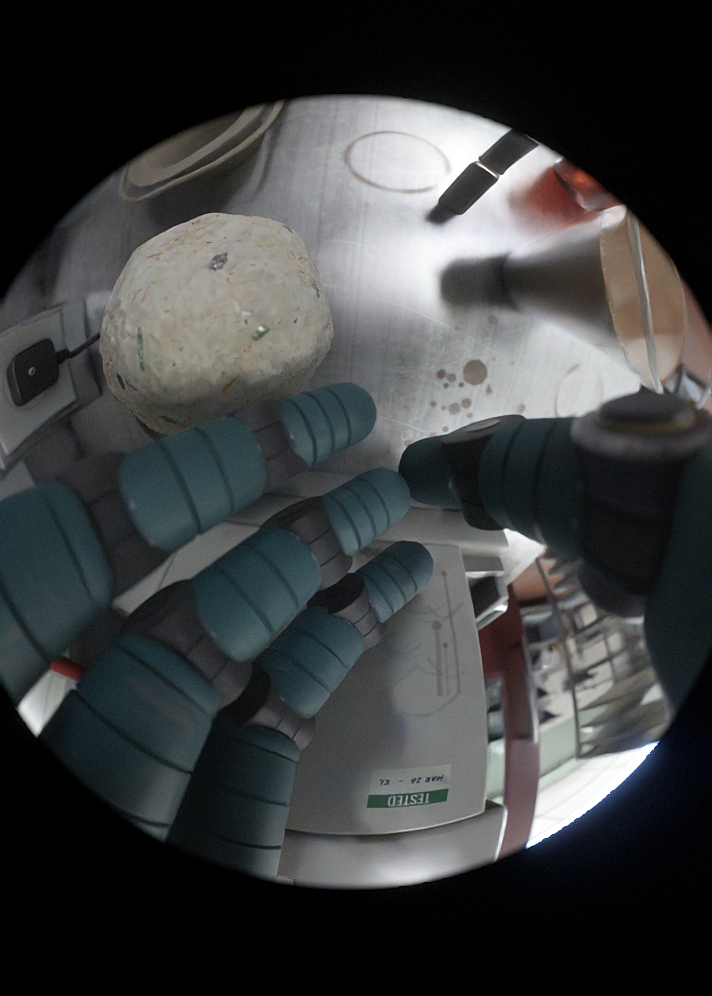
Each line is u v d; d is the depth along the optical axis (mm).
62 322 59
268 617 55
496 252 81
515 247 73
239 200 63
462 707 95
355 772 67
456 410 162
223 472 54
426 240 86
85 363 118
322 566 75
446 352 135
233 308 53
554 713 1369
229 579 54
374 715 95
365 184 60
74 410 122
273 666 61
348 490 88
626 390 110
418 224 78
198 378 64
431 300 113
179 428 81
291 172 51
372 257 98
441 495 85
